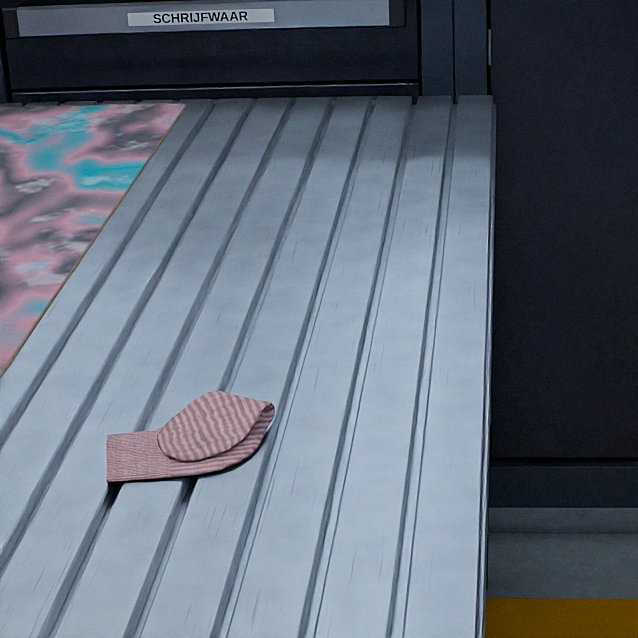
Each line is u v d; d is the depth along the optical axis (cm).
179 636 88.0
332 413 112.9
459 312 128.7
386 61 202.0
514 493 227.6
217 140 177.7
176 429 110.0
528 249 211.6
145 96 207.4
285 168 166.8
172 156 172.9
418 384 116.9
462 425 110.2
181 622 89.3
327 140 175.5
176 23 198.3
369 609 89.6
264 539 97.3
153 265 142.1
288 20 196.7
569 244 210.7
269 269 142.4
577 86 200.9
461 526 97.6
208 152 173.6
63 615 90.7
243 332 128.3
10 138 182.8
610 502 226.7
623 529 229.1
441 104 187.0
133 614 90.5
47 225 153.6
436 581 92.0
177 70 205.3
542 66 200.2
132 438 109.9
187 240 147.8
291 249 144.2
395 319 128.0
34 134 183.8
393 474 104.2
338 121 182.4
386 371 119.0
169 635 88.2
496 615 211.7
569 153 205.0
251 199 161.4
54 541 98.3
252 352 123.4
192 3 197.1
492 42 199.5
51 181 166.6
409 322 127.3
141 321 130.3
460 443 107.7
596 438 223.4
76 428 114.8
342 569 93.7
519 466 225.6
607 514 228.2
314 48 202.2
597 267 211.8
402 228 147.9
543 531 230.6
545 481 226.2
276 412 113.6
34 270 142.3
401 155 172.2
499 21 198.2
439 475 103.7
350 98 191.5
